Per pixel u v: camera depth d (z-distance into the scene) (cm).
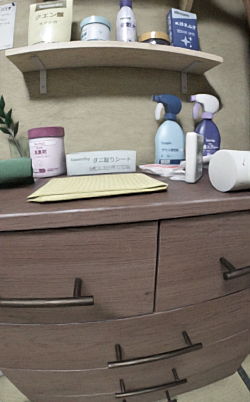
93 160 42.5
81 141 55.9
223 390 45.9
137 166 56.3
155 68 52.5
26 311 23.2
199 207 21.9
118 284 24.1
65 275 22.4
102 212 20.0
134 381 34.7
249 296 31.2
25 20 40.1
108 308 25.2
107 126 55.9
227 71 55.8
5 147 51.9
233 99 59.5
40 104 50.2
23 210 19.5
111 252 22.4
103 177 33.7
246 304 31.9
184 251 24.3
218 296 28.9
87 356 28.5
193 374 39.0
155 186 25.1
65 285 22.8
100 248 22.0
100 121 55.1
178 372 36.7
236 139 64.4
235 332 35.0
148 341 29.5
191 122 59.8
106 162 43.2
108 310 25.3
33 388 31.0
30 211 19.2
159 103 49.2
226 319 32.0
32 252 20.7
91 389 33.6
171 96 48.7
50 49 35.7
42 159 40.2
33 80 47.4
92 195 22.7
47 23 36.5
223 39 51.7
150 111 56.6
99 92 52.3
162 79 53.9
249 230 25.6
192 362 36.0
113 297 24.7
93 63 47.1
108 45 37.7
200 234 24.0
